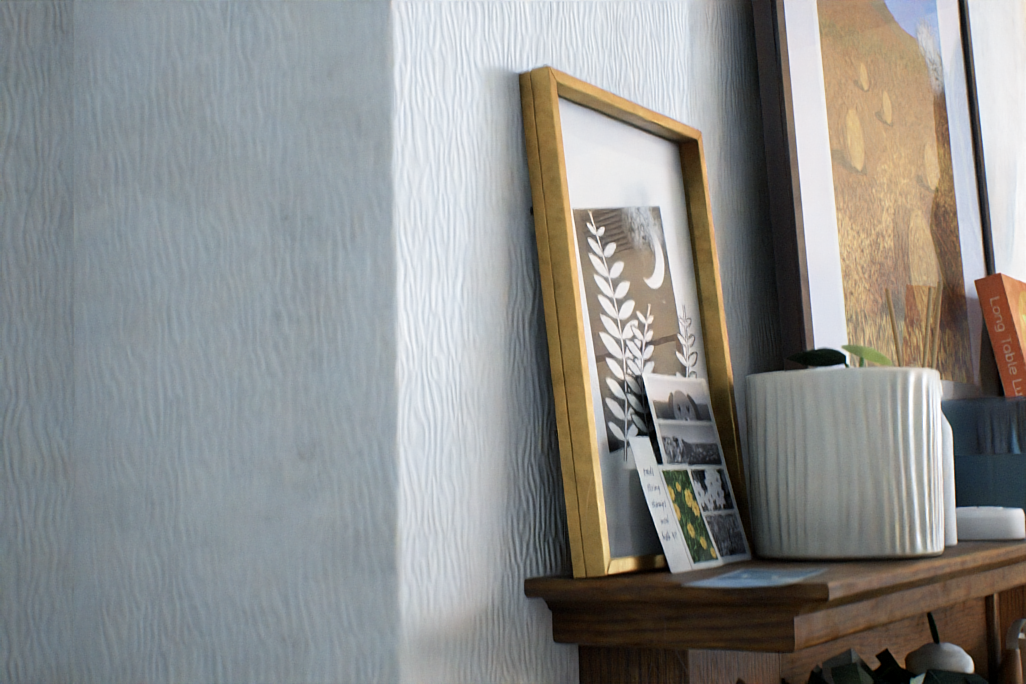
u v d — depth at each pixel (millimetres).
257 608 877
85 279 962
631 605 931
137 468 930
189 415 912
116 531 935
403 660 829
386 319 844
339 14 874
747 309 1266
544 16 1007
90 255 961
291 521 869
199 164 920
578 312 945
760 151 1312
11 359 921
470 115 922
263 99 898
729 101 1262
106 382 947
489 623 904
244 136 904
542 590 932
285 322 880
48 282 949
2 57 930
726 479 1097
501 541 921
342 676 844
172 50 937
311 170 877
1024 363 1582
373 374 846
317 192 874
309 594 859
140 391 933
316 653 854
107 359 948
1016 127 2117
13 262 927
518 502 940
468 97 921
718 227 1226
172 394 919
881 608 1018
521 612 935
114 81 960
